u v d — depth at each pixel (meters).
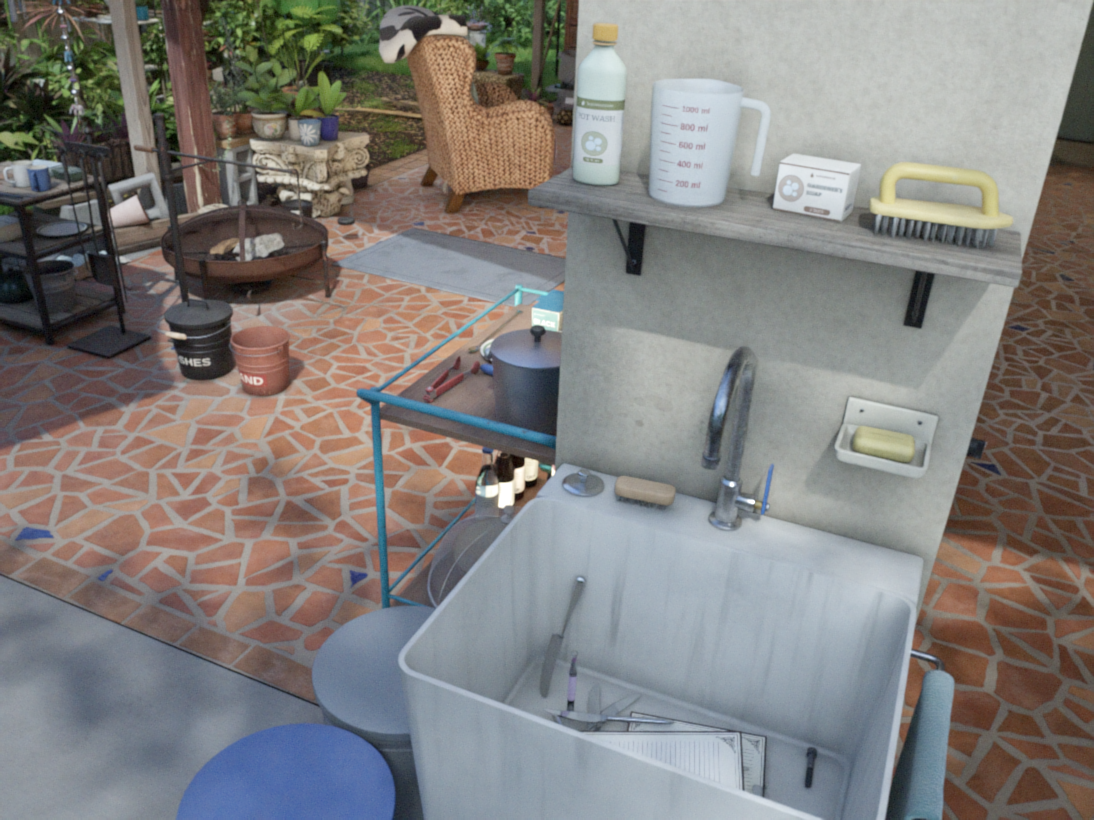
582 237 1.409
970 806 2.034
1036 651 2.488
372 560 2.727
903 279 1.243
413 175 6.590
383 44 5.359
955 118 1.135
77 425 3.341
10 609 2.470
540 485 2.617
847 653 1.376
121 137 5.280
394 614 1.813
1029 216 1.147
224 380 3.698
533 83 9.395
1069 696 2.342
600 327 1.462
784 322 1.336
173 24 4.895
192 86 5.075
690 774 1.023
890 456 1.275
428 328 4.227
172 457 3.178
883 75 1.148
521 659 1.559
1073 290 5.053
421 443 3.331
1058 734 2.227
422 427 1.862
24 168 3.761
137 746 2.091
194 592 2.567
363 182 6.228
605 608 1.528
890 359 1.295
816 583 1.354
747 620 1.426
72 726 2.131
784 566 1.365
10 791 1.965
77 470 3.082
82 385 3.616
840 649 1.378
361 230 5.449
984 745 2.192
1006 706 2.306
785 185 1.171
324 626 2.472
